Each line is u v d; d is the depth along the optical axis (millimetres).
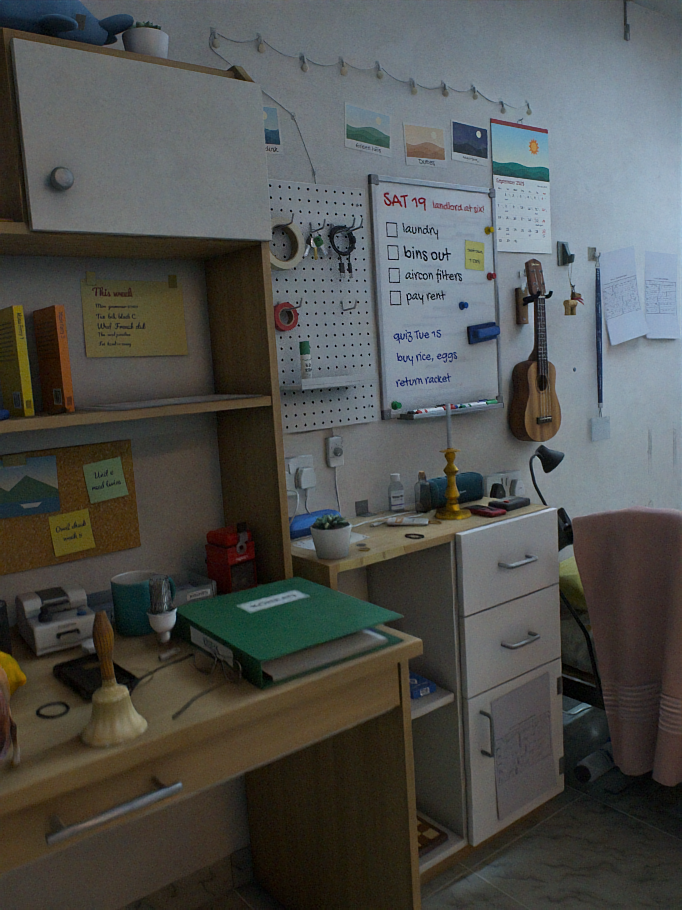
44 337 1351
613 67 2451
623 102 2495
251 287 1469
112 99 1220
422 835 1758
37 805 903
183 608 1322
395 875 1330
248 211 1382
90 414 1252
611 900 1644
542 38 2233
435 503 1913
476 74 2077
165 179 1283
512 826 1913
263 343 1460
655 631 1750
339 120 1810
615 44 2450
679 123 2707
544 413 2215
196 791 1033
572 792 2050
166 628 1257
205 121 1320
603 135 2440
